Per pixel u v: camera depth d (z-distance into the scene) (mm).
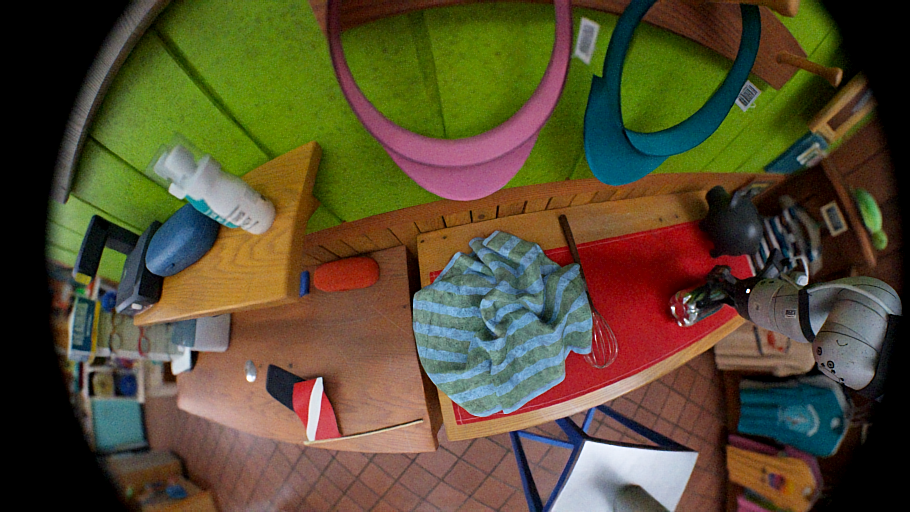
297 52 101
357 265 410
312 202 255
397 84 160
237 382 359
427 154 188
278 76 111
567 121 233
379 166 252
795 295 103
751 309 177
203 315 130
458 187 251
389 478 913
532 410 315
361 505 826
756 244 268
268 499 742
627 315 358
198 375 353
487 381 322
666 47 126
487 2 96
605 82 151
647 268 385
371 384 372
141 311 113
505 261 375
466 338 357
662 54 135
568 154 293
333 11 70
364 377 377
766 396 505
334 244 405
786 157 258
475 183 248
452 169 218
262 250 139
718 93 127
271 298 125
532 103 172
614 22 114
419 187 309
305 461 915
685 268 380
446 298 365
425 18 111
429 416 354
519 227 427
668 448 345
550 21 120
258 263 135
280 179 165
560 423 515
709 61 125
